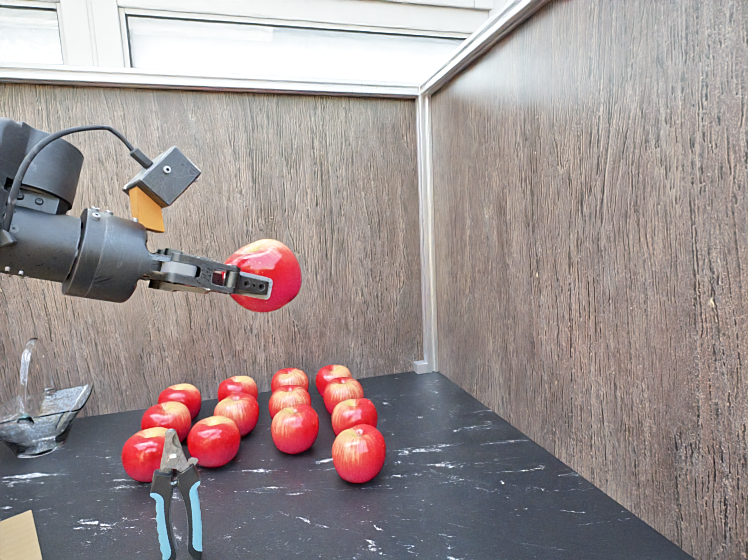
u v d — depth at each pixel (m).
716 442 0.434
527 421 0.747
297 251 1.011
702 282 0.436
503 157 0.758
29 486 0.666
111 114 0.882
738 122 0.393
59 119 0.858
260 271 0.429
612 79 0.523
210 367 0.984
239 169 0.959
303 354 1.039
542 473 0.638
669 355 0.477
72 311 0.898
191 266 0.352
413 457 0.699
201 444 0.667
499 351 0.819
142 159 0.373
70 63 0.938
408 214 1.077
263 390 1.022
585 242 0.586
